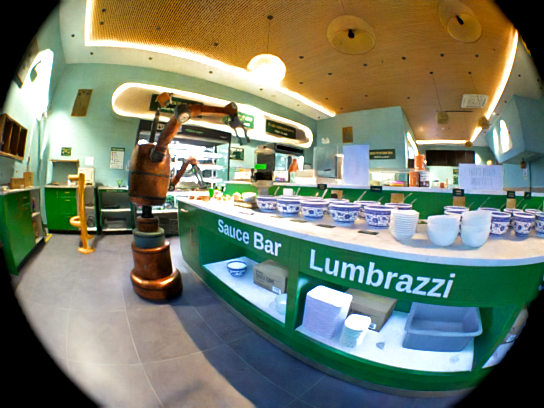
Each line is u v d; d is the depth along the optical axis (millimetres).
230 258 1837
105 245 1979
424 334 445
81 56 1521
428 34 1641
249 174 2330
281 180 1919
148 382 367
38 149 1218
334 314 698
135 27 1696
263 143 5484
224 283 1333
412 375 317
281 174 2036
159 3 1397
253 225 1015
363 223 974
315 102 5700
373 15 1754
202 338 909
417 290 442
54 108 1475
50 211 1447
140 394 245
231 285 1315
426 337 444
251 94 5102
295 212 1223
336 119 6652
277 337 921
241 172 2450
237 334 1018
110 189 2483
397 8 1408
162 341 759
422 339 458
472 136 5320
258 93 5070
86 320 539
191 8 1726
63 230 1691
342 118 6475
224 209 1372
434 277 407
